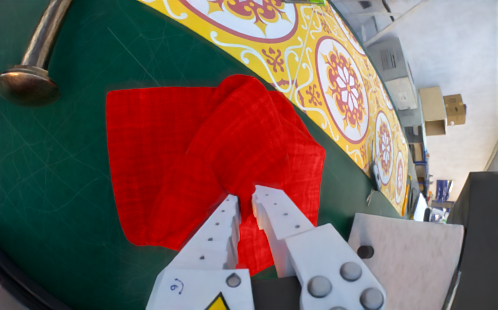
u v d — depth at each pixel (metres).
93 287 0.073
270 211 0.082
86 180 0.080
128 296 0.085
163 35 0.104
